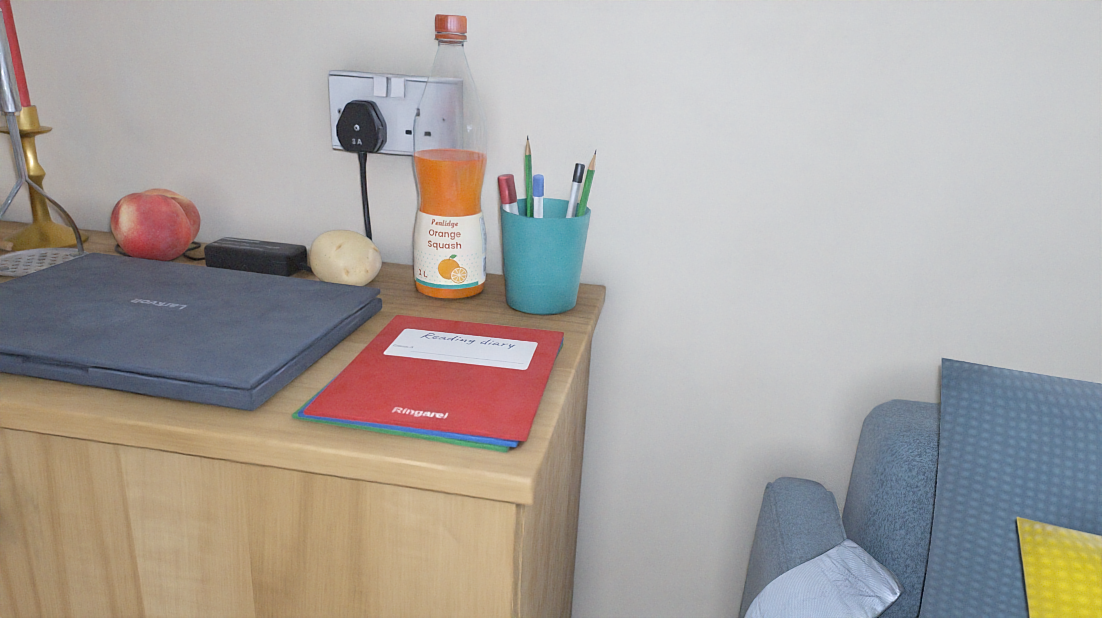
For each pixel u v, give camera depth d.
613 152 0.844
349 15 0.847
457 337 0.693
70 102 0.945
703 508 0.976
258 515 0.574
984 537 0.653
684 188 0.843
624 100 0.823
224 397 0.565
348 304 0.715
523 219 0.748
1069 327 0.820
